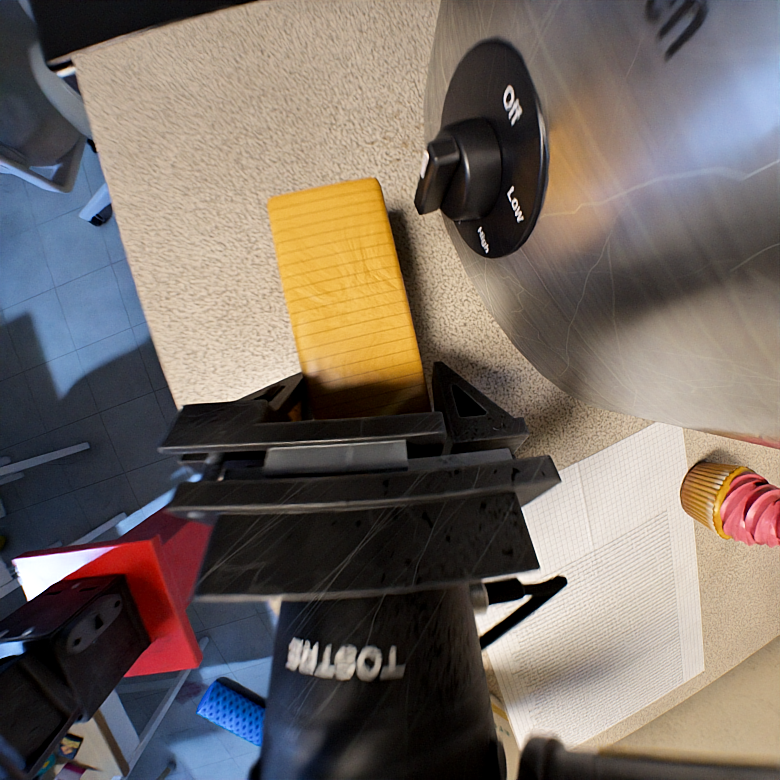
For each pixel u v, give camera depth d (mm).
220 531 54
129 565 223
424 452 77
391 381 112
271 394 101
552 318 103
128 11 130
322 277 106
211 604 1054
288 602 53
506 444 99
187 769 1088
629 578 197
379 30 149
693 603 209
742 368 53
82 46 129
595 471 185
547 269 88
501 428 96
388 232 109
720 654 222
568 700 200
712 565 209
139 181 139
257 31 141
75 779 567
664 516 197
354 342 110
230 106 142
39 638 156
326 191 104
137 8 131
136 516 996
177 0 133
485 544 52
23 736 131
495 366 171
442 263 163
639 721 214
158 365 974
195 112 140
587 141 52
